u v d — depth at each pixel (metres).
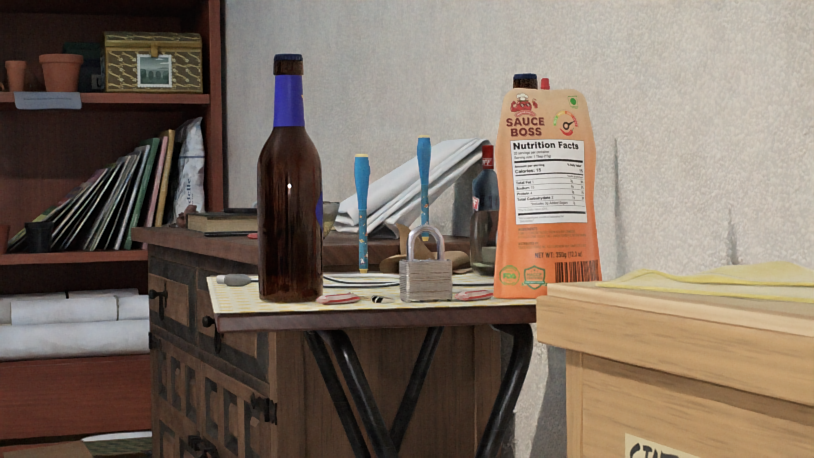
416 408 1.906
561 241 1.268
